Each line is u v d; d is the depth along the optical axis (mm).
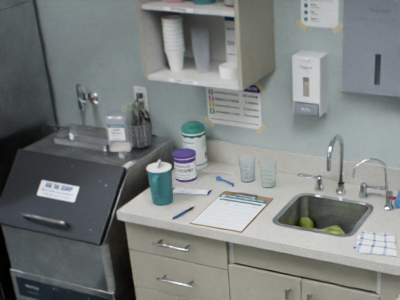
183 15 3207
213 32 3191
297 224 3199
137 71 3461
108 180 3215
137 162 3290
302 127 3268
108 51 3470
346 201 3128
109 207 3178
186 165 3259
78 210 3220
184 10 2880
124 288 3382
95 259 3246
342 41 3011
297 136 3299
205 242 3028
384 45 2849
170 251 3126
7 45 3367
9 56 3391
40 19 3532
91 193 3223
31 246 3366
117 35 3409
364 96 3087
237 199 3150
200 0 2906
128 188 3262
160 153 3448
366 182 3251
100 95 3609
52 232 3229
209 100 3382
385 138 3141
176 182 3315
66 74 3628
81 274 3327
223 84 2957
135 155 3351
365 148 3199
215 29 3180
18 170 3369
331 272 2881
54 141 3478
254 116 3332
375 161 2949
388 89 2927
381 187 3104
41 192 3300
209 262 3071
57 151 3403
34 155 3365
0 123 3417
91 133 3522
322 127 3230
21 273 3483
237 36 2833
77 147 3441
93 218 3187
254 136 3385
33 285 3486
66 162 3304
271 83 3224
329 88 3131
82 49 3521
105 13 3378
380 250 2759
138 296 3330
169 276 3197
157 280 3236
